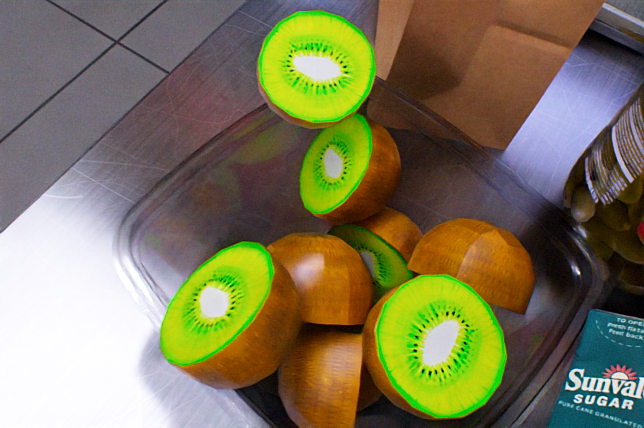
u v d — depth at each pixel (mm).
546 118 478
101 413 347
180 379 360
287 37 331
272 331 243
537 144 465
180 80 469
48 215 405
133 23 1730
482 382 274
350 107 327
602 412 274
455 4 376
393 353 269
